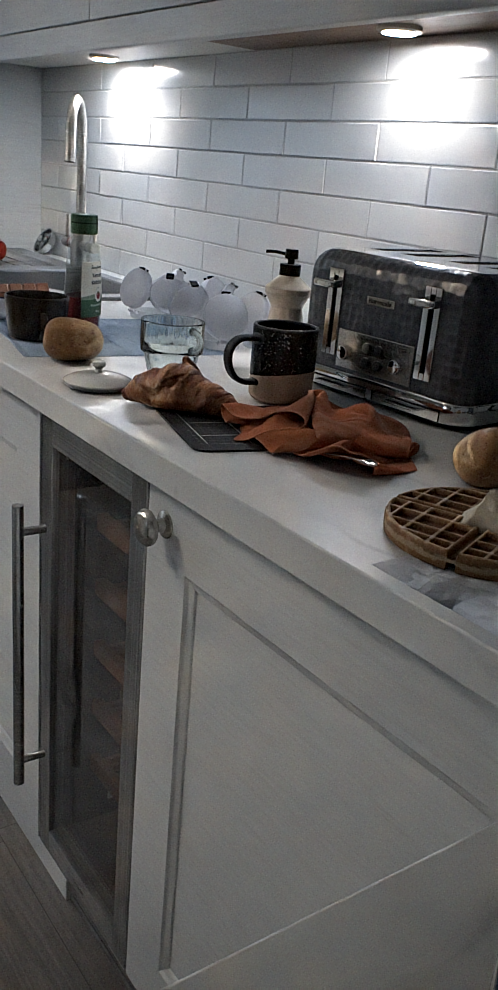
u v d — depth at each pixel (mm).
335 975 332
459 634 603
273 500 808
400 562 700
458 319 1046
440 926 358
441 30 1319
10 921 1479
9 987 1362
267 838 892
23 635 1276
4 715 1540
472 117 1326
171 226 2054
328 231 1621
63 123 2435
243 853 935
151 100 2052
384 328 1136
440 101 1373
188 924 1064
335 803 791
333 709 775
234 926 972
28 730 1420
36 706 1374
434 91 1378
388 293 1122
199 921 1039
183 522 928
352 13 1039
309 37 1502
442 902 370
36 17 1714
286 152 1685
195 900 1040
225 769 943
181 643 969
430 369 1087
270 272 1775
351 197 1561
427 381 1093
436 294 1062
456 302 1044
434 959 342
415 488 875
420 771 695
